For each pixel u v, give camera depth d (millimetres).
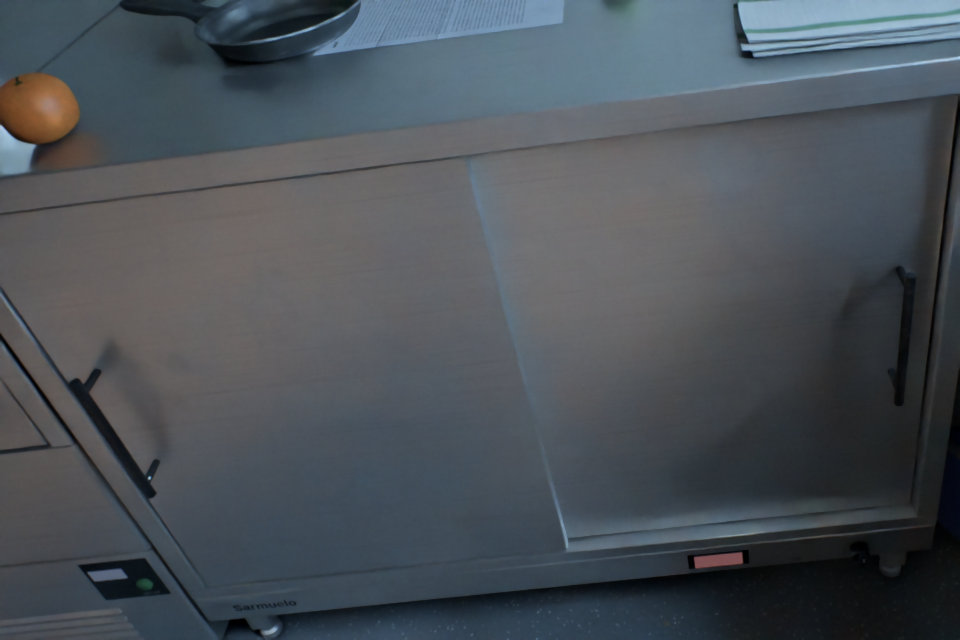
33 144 923
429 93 904
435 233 931
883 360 1088
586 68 906
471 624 1416
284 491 1169
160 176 872
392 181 892
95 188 878
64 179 871
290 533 1222
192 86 999
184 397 1062
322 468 1145
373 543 1241
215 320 992
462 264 957
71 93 918
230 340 1010
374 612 1456
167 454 1120
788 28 877
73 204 898
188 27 1169
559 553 1265
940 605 1345
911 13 868
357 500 1185
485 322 1007
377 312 993
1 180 869
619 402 1117
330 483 1163
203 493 1167
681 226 959
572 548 1269
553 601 1431
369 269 957
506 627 1404
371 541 1239
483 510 1206
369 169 883
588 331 1045
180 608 1316
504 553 1265
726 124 887
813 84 835
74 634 1348
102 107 982
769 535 1255
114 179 872
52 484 1144
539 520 1223
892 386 1115
